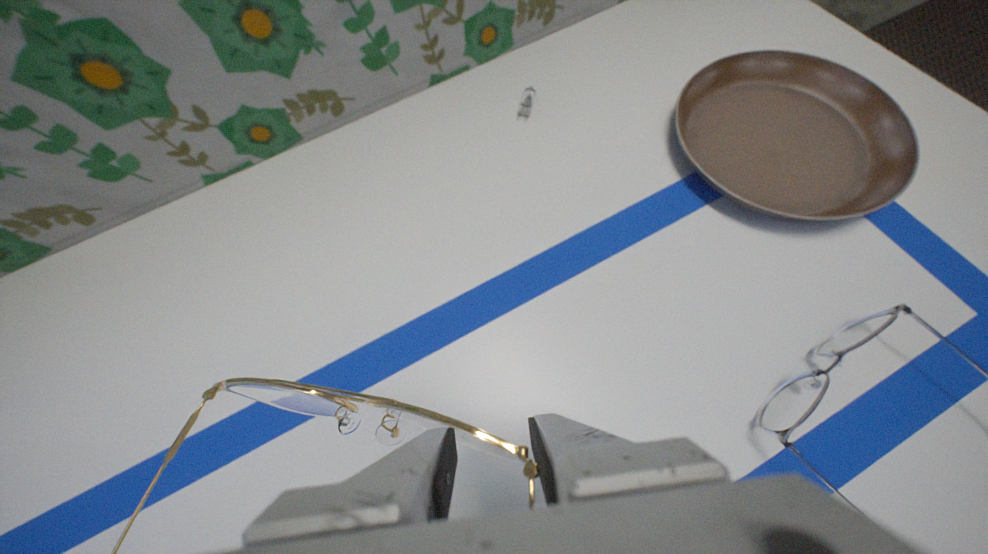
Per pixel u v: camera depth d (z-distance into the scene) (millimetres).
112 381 306
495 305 308
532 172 360
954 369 264
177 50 280
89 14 243
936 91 364
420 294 317
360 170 377
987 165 327
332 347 304
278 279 333
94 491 273
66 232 352
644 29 431
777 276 301
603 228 330
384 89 393
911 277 293
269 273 336
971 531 227
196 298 331
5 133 271
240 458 275
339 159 385
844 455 248
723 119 362
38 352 321
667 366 279
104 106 287
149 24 261
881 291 290
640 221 330
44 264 358
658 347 285
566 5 418
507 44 422
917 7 1530
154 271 346
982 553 223
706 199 334
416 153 380
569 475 57
